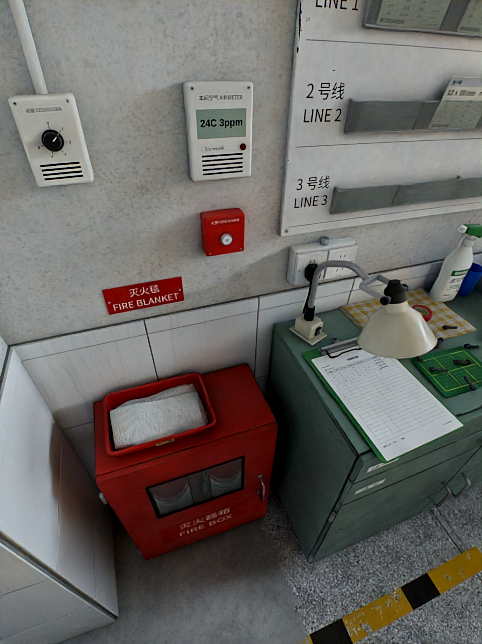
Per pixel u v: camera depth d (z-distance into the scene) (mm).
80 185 597
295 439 997
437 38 632
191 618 1058
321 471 860
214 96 556
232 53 552
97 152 575
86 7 457
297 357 868
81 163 541
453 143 800
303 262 832
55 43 469
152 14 487
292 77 600
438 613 1072
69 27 464
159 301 806
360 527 1029
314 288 841
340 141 699
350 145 713
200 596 1105
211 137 594
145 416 836
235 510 1133
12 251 625
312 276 841
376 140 726
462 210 955
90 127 549
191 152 601
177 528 1061
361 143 718
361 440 687
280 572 1162
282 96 621
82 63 494
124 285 752
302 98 620
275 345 991
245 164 646
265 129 648
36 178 532
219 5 507
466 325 976
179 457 803
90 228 650
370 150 736
